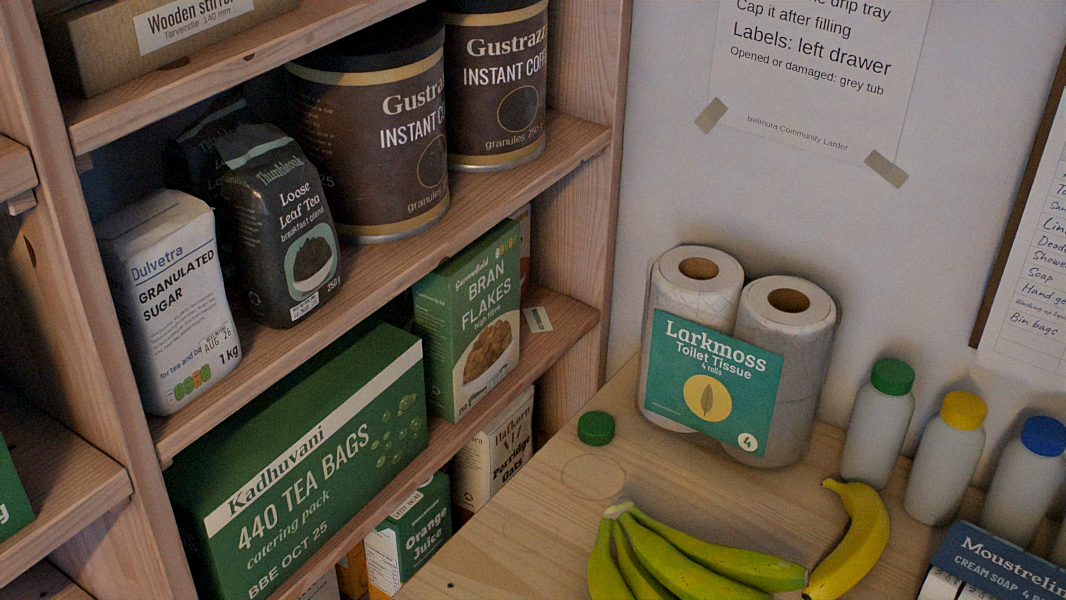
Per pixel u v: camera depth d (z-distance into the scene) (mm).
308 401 956
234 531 878
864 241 1088
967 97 950
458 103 1042
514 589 1021
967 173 985
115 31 630
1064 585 947
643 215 1248
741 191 1149
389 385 1012
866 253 1093
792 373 1072
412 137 928
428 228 994
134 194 942
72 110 617
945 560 971
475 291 1087
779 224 1140
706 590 945
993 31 907
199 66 671
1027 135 934
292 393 964
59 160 598
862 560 1011
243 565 905
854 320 1143
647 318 1164
